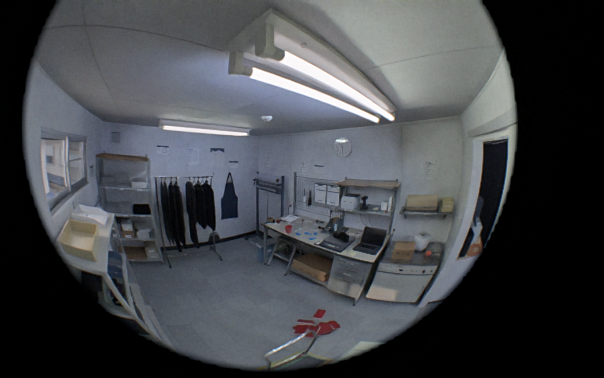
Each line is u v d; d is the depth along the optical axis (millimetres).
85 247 360
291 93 991
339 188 2428
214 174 3380
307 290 1714
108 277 298
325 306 1289
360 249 1531
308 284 1862
